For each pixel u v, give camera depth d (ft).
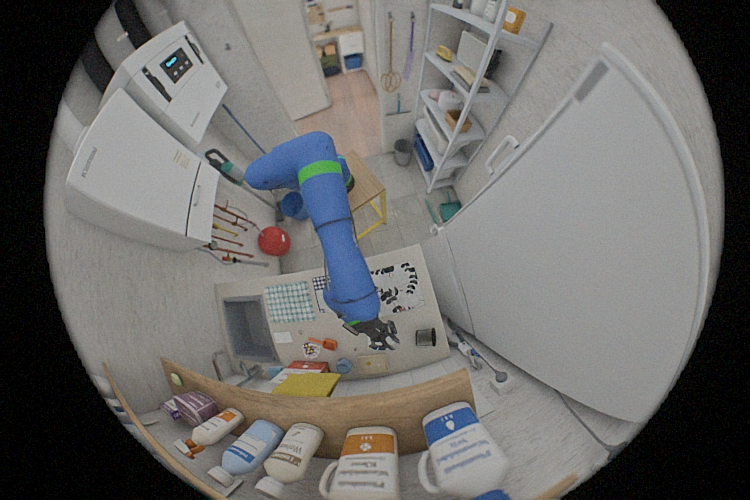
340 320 2.289
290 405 0.699
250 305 2.785
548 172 0.717
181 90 1.179
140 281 0.803
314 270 2.565
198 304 1.798
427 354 2.060
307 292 2.397
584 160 0.471
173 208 1.268
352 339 2.178
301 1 3.004
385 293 2.436
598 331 0.344
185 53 0.982
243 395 0.665
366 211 6.005
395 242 5.619
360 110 7.851
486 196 1.414
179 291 1.496
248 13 2.439
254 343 2.466
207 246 2.356
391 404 0.749
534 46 1.341
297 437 0.457
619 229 0.324
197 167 1.783
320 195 1.289
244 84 2.603
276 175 1.403
